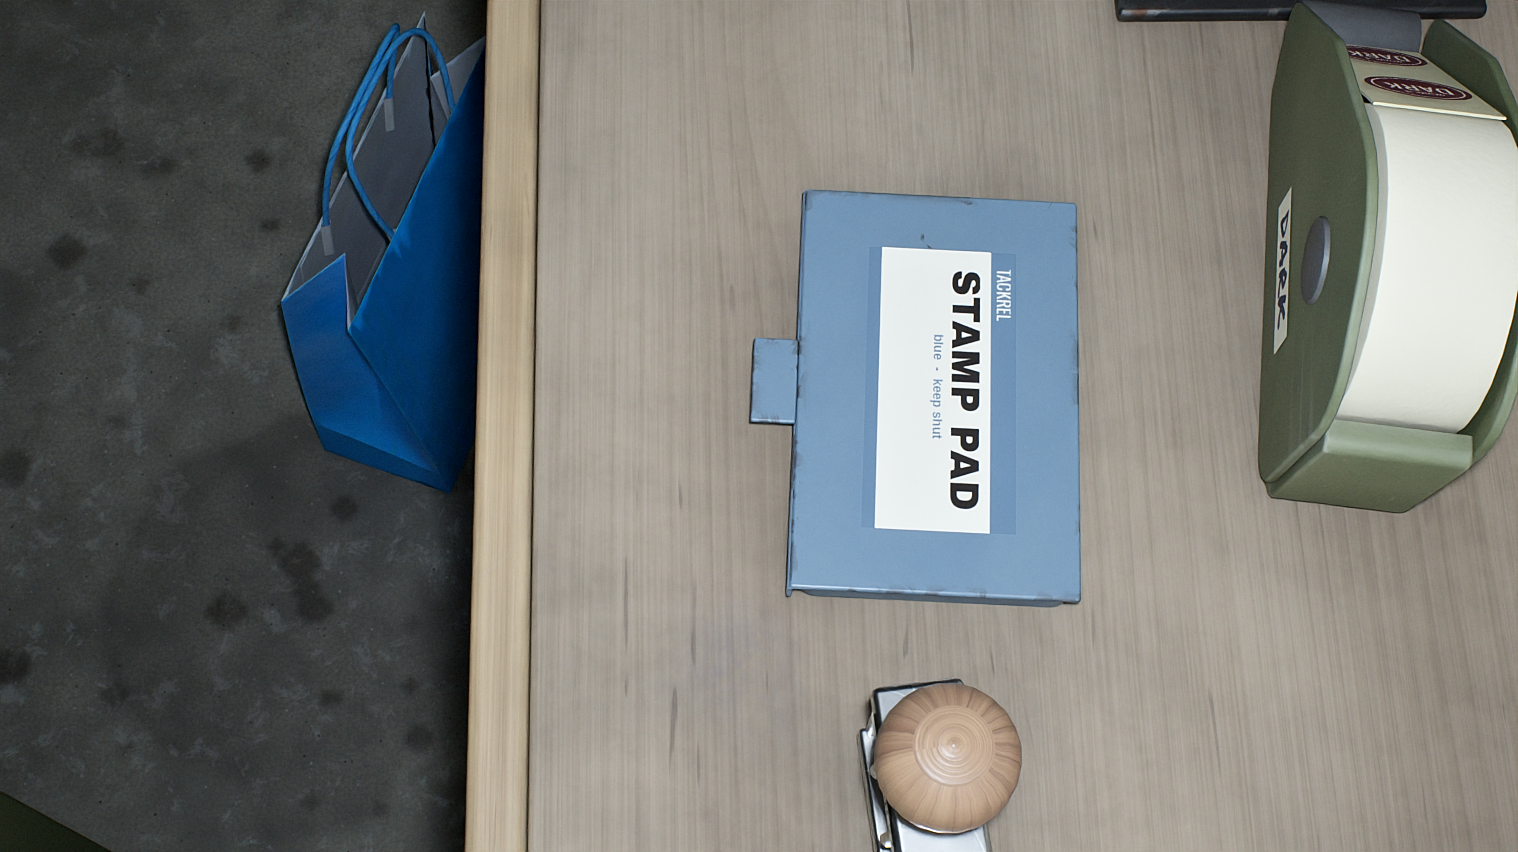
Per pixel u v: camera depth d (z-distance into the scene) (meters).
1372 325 0.470
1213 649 0.532
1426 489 0.512
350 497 1.481
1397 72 0.535
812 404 0.535
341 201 1.270
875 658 0.528
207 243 1.550
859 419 0.534
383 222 1.223
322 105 1.594
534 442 0.548
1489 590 0.540
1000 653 0.530
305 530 1.472
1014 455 0.532
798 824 0.513
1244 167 0.582
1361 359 0.475
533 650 0.527
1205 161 0.582
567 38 0.591
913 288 0.548
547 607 0.531
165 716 1.421
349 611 1.451
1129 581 0.538
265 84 1.599
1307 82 0.541
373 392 1.397
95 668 1.432
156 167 1.571
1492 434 0.480
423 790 1.408
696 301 0.562
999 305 0.547
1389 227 0.466
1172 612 0.535
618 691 0.523
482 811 0.511
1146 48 0.595
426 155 1.469
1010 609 0.534
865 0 0.598
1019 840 0.513
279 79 1.601
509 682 0.523
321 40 1.615
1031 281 0.550
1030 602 0.528
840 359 0.540
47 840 0.815
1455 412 0.485
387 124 1.308
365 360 1.357
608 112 0.582
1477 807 0.519
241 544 1.467
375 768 1.413
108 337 1.520
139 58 1.604
